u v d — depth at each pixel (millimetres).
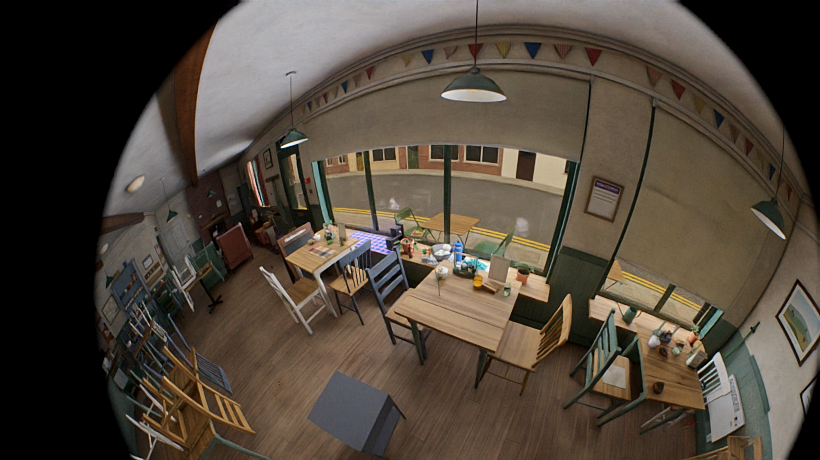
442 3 331
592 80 633
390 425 1253
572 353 1950
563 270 1654
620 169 969
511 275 1886
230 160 2506
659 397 793
